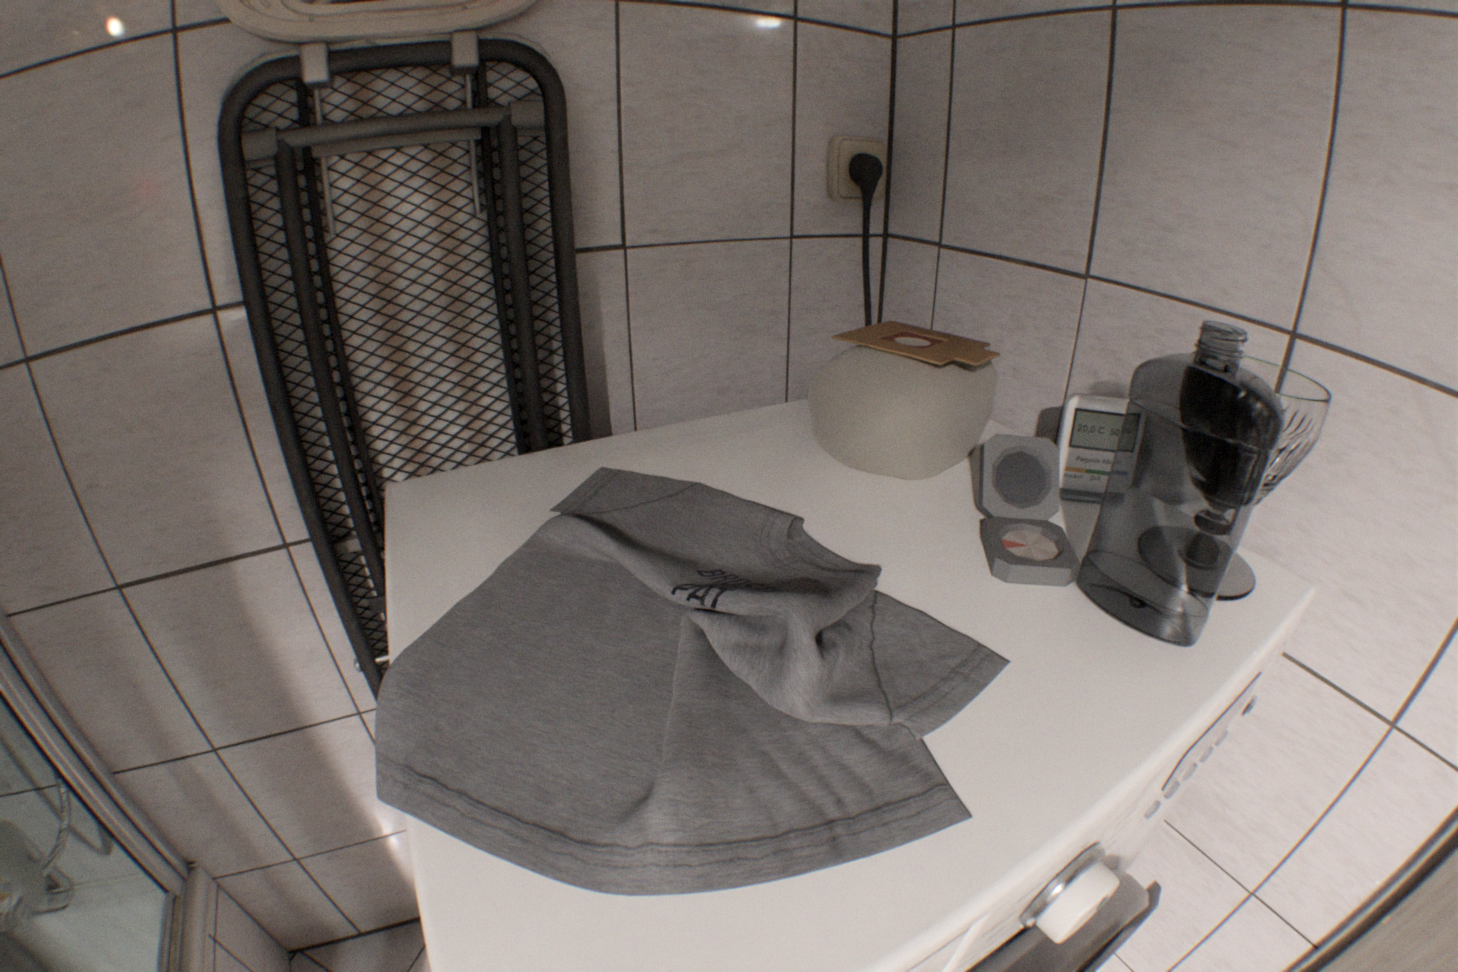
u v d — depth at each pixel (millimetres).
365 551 560
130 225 383
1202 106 388
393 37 417
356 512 541
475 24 444
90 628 478
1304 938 399
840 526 462
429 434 588
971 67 576
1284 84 324
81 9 280
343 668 655
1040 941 331
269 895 718
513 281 536
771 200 678
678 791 243
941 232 687
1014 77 535
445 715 289
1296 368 383
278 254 455
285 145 394
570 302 566
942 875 221
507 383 597
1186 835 528
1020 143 556
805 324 771
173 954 499
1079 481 497
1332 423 365
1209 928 500
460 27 440
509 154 486
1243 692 345
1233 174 385
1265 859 444
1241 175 380
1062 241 549
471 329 569
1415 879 301
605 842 231
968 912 207
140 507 474
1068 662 328
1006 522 437
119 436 442
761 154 648
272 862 701
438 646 334
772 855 230
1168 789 347
